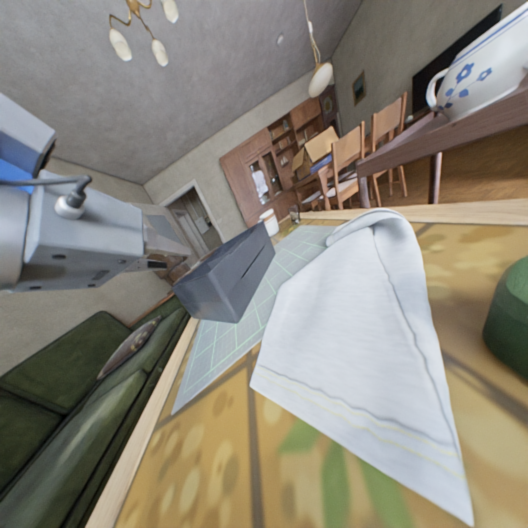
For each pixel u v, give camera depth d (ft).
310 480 0.254
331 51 9.260
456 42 4.768
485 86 0.808
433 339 0.277
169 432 0.489
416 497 0.192
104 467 1.799
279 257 1.204
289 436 0.317
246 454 0.332
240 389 0.474
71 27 2.970
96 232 0.323
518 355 0.207
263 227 1.192
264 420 0.368
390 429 0.228
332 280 0.556
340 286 0.511
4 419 2.104
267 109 9.801
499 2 4.208
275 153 9.657
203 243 16.720
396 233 0.531
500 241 0.379
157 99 5.385
